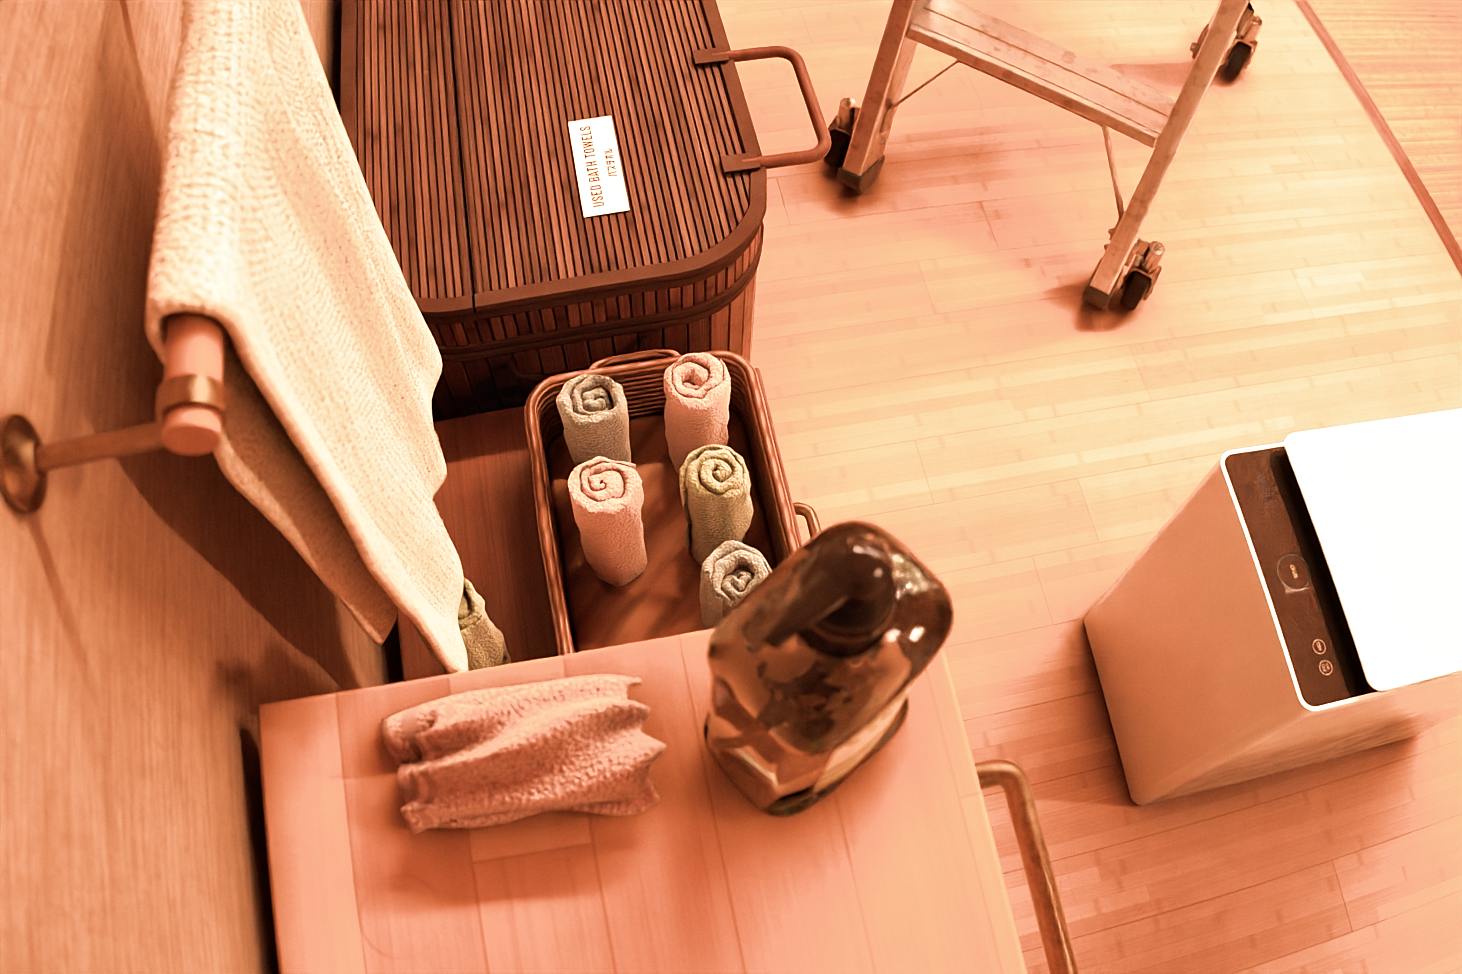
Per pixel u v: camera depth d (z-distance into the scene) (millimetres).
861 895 488
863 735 412
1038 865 549
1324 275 1644
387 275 657
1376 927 1237
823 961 476
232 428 416
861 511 1467
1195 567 1074
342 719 518
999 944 478
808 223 1659
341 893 484
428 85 940
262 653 581
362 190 596
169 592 468
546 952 476
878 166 1665
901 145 1728
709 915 484
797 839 498
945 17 1455
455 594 705
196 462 528
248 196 383
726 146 909
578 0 986
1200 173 1723
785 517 807
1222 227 1677
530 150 907
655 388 888
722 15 1849
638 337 932
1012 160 1720
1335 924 1241
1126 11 1884
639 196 887
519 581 868
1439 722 1256
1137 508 1472
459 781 472
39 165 385
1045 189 1697
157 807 411
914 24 1447
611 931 480
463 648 699
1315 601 942
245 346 359
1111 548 1448
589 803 481
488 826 499
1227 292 1624
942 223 1664
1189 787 1224
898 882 490
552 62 951
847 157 1603
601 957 476
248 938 473
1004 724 1351
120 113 473
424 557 648
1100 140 1745
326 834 495
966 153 1724
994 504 1473
